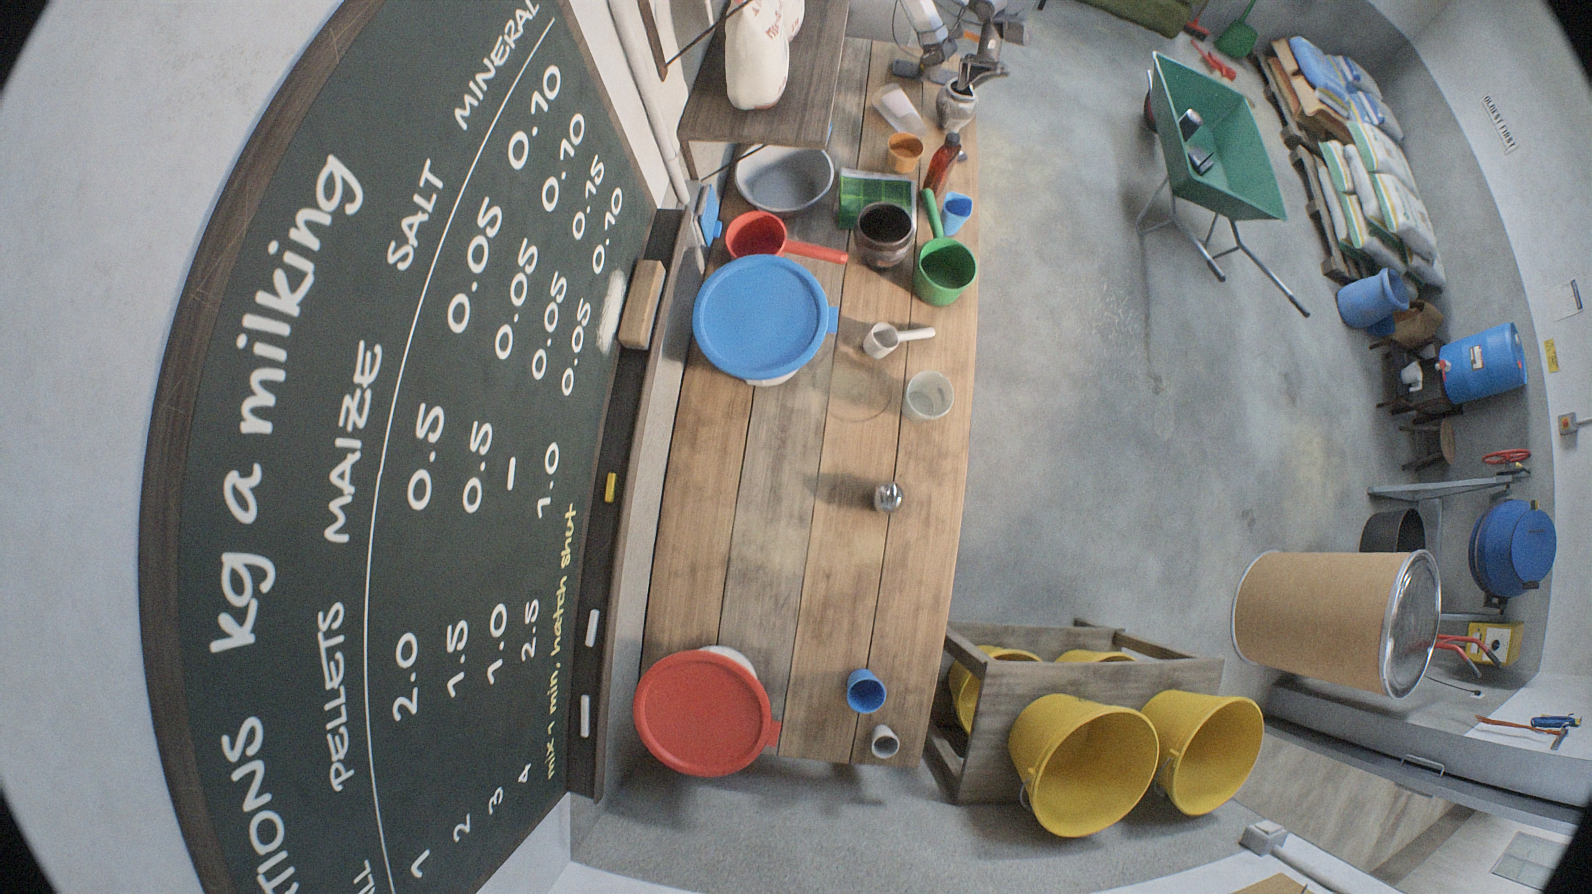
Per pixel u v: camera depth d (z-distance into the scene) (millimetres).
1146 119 2151
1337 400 1962
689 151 834
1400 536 1736
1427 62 1102
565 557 587
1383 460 1908
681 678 823
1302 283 2066
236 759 128
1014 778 989
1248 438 1931
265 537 175
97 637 67
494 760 413
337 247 203
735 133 754
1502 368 1016
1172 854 665
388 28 175
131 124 57
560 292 489
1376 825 1489
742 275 926
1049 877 674
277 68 125
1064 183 2112
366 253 227
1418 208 1393
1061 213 2085
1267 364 1987
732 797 959
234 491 155
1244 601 1749
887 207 1011
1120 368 1977
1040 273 2037
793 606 1026
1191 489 1899
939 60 1120
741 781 1040
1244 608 1736
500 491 430
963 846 812
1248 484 1899
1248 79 2331
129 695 77
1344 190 1809
